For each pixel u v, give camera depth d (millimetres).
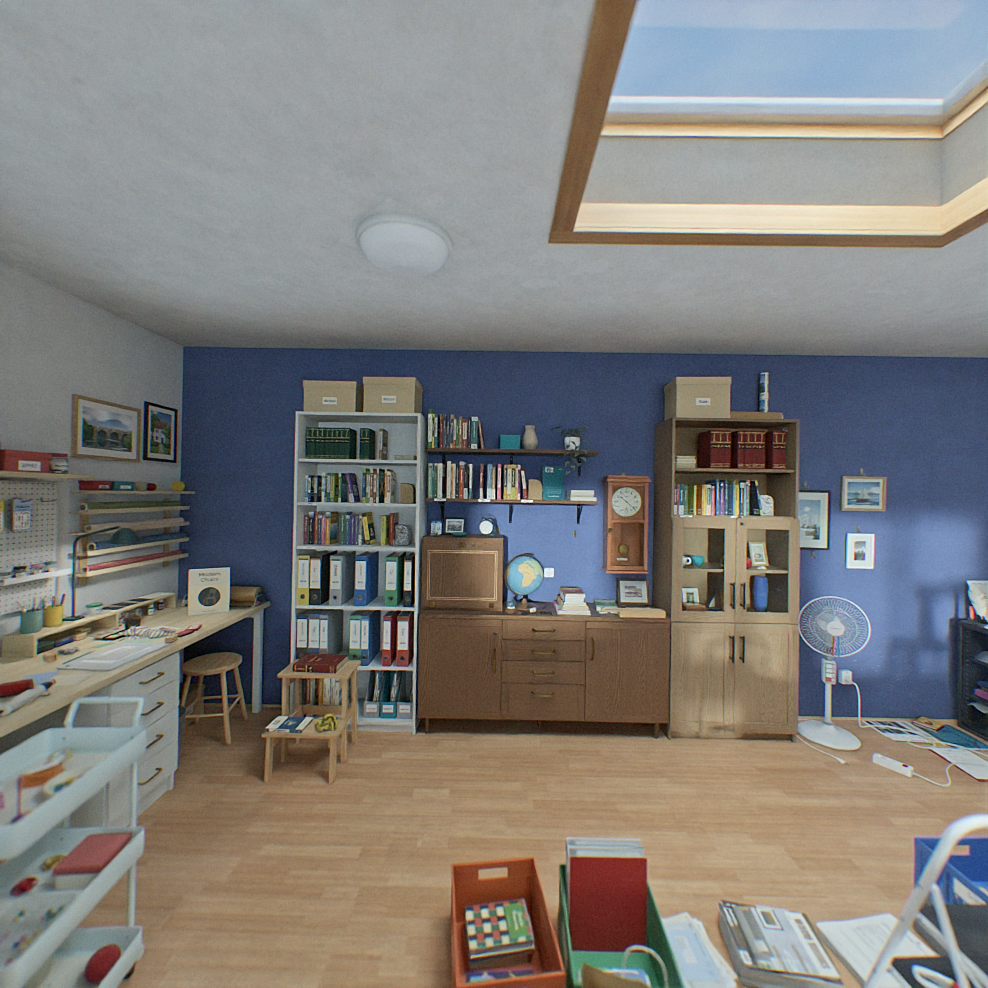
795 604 2800
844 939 1519
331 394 2881
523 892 1612
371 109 1187
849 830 2074
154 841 1941
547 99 1148
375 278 2126
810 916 1643
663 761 2590
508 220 1658
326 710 2703
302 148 1326
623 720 2771
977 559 3129
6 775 1257
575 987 1201
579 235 1715
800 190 1694
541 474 3165
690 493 2972
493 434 3171
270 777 2369
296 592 2866
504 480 2969
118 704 1921
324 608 2852
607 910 1491
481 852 1911
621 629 2775
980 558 3129
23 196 1568
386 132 1262
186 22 973
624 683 2773
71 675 1850
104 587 2588
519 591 2898
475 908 1543
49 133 1286
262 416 3189
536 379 3171
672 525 2813
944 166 1680
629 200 1701
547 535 3162
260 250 1895
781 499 2966
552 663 2778
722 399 2846
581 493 2941
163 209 1627
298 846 1927
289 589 3178
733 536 2807
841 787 2383
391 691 3122
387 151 1332
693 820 2121
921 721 3038
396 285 2195
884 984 1380
